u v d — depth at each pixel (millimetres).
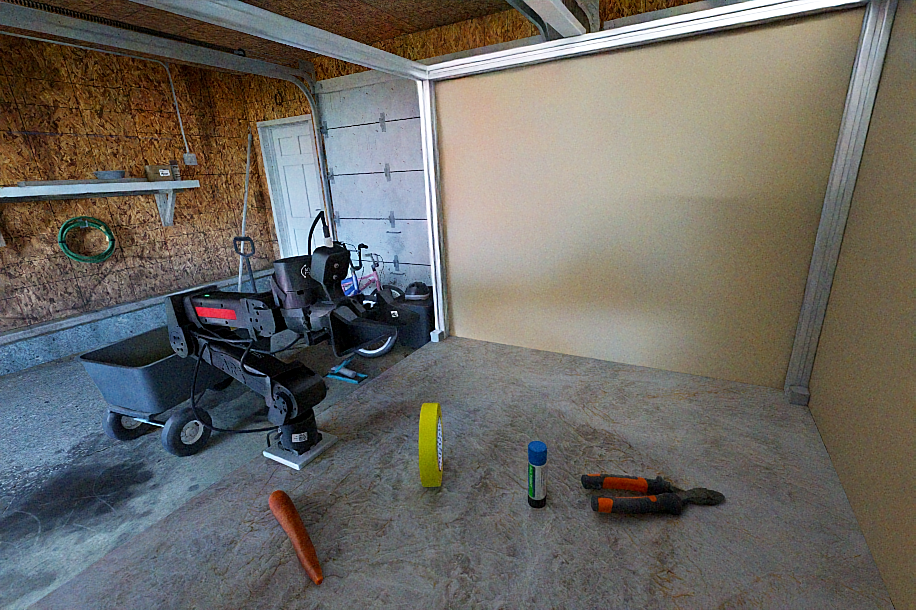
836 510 554
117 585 500
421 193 4079
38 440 2411
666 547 513
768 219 779
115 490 1977
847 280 669
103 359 2225
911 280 477
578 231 955
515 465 669
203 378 2273
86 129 3690
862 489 532
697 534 529
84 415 2656
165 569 518
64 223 3573
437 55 3650
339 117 4284
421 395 896
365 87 4033
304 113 4555
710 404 809
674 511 553
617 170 878
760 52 717
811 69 693
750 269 816
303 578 497
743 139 762
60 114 3531
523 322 1092
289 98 4595
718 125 774
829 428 667
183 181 4136
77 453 2272
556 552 514
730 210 803
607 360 1011
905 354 470
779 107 726
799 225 760
